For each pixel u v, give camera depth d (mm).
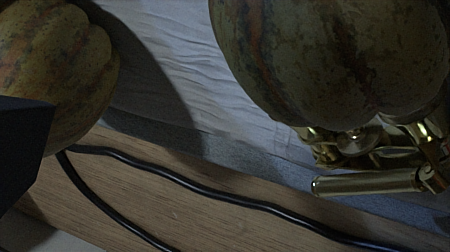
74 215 739
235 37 260
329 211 501
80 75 429
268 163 462
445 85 325
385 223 476
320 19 242
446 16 247
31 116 88
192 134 488
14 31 417
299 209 518
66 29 426
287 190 512
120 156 599
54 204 751
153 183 608
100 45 441
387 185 341
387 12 237
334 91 253
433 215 408
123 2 439
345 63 247
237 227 579
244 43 259
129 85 490
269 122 434
